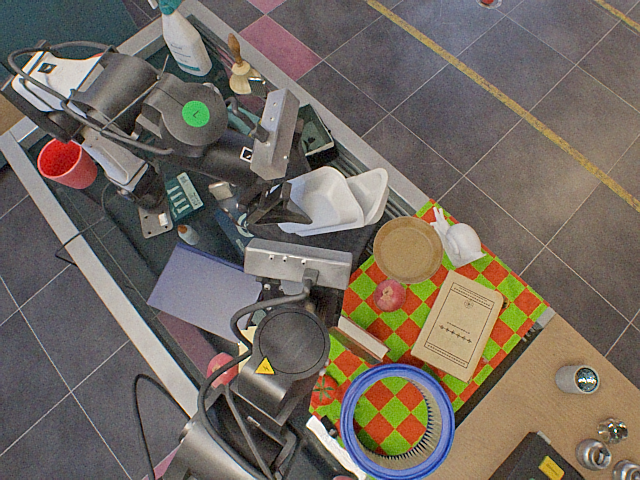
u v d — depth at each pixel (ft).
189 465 0.993
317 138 3.219
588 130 6.678
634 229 6.080
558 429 2.473
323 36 7.535
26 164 3.276
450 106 6.922
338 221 1.626
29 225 6.525
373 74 7.201
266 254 1.127
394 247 2.896
